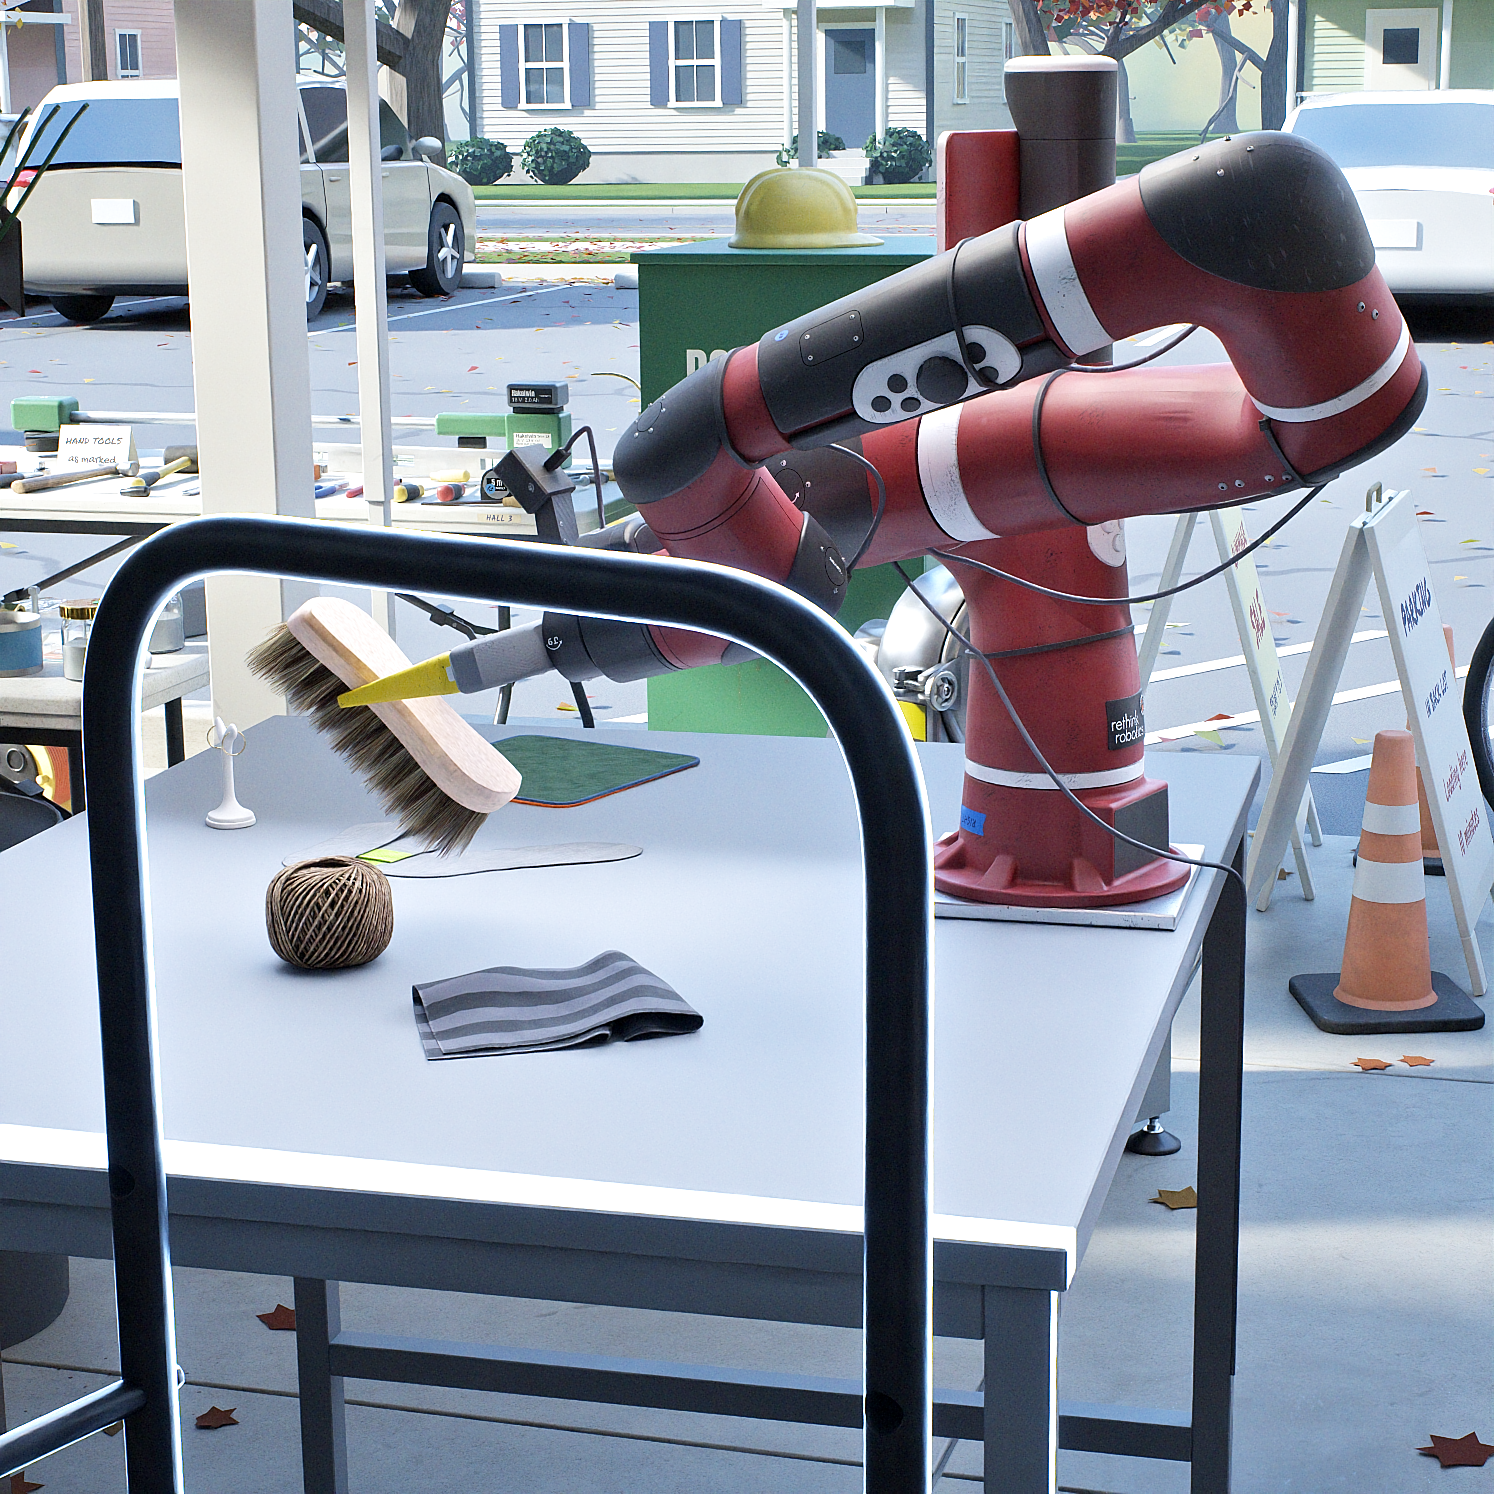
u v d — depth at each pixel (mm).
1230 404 1864
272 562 1380
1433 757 4834
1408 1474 3181
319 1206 1659
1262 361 1770
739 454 1842
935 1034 1910
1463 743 5152
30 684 3779
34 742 3782
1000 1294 1578
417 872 2320
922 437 1972
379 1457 3254
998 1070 1838
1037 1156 1688
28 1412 3378
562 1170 1676
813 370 1808
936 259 1795
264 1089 1821
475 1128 1747
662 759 2697
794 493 2036
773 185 5266
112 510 5562
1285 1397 3373
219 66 3565
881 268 5069
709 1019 1947
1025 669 2170
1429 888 5509
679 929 2159
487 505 5393
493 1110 1777
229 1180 1670
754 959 2082
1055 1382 1603
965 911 2173
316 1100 1800
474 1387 2993
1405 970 4713
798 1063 1856
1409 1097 4370
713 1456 3245
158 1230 1541
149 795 2601
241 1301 3683
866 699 1196
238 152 3582
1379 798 4689
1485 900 5041
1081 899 2156
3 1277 3525
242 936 2156
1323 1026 4677
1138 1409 2849
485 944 2127
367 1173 1676
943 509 1975
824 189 5267
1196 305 1742
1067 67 2087
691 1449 3263
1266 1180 4045
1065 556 2160
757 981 2030
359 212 3803
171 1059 1881
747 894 2251
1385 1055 4561
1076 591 2164
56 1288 3624
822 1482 3181
